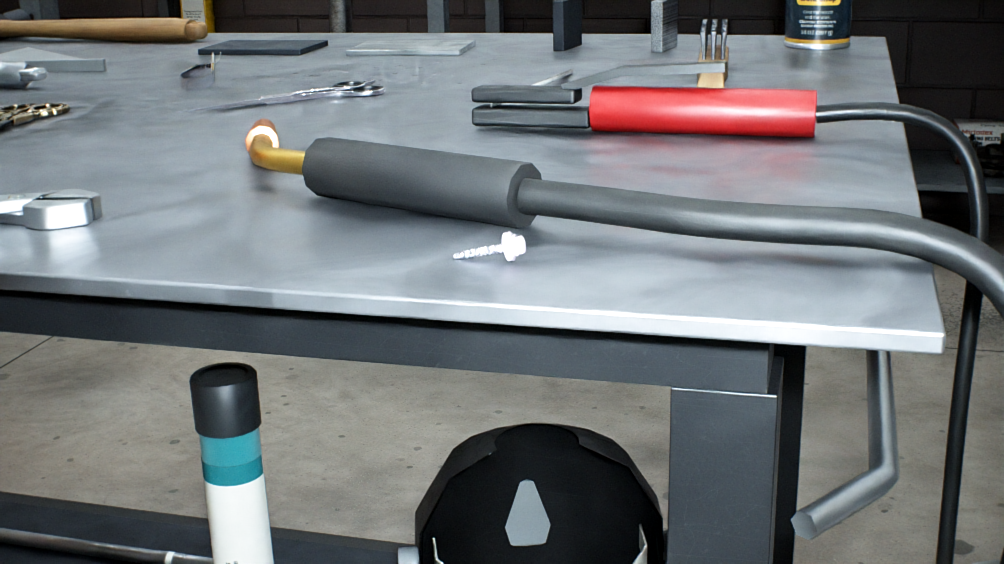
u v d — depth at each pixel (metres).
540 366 0.589
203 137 0.870
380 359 0.611
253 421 1.104
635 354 0.574
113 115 0.968
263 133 0.777
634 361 0.575
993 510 2.071
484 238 0.606
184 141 0.859
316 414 2.538
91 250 0.606
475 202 0.615
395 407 2.560
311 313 0.614
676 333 0.496
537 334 0.584
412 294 0.527
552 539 1.273
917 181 3.405
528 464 1.244
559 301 0.513
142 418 2.541
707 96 0.811
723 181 0.702
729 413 0.570
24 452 2.400
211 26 4.299
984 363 2.686
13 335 3.039
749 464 0.576
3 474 2.310
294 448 2.388
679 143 0.803
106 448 2.409
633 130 0.834
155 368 2.804
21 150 0.849
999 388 2.555
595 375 0.583
